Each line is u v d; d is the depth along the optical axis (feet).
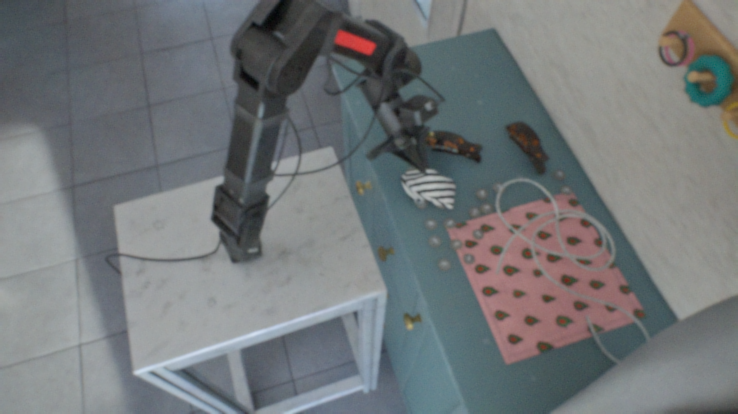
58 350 5.673
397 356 4.767
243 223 2.538
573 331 2.724
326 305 2.733
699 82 2.186
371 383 5.095
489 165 3.247
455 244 2.943
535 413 2.528
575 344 2.694
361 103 3.495
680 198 2.527
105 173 6.811
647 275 2.884
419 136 2.926
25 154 6.959
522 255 2.939
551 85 3.355
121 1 8.466
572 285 2.850
